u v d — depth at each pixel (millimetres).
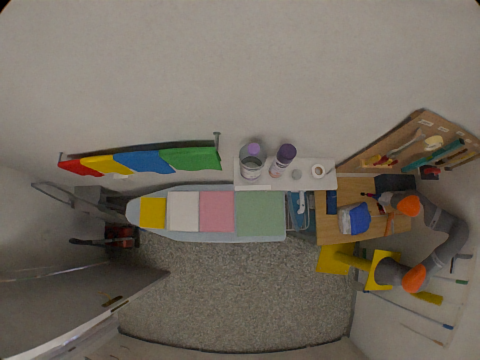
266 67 288
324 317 1748
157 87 323
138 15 149
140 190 1598
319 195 1120
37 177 897
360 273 1737
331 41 210
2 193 489
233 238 1113
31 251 735
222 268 1895
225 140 611
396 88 279
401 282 814
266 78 319
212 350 1667
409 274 702
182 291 1835
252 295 1832
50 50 126
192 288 1845
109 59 215
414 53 167
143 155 534
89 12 105
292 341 1688
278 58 264
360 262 1348
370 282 1037
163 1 138
